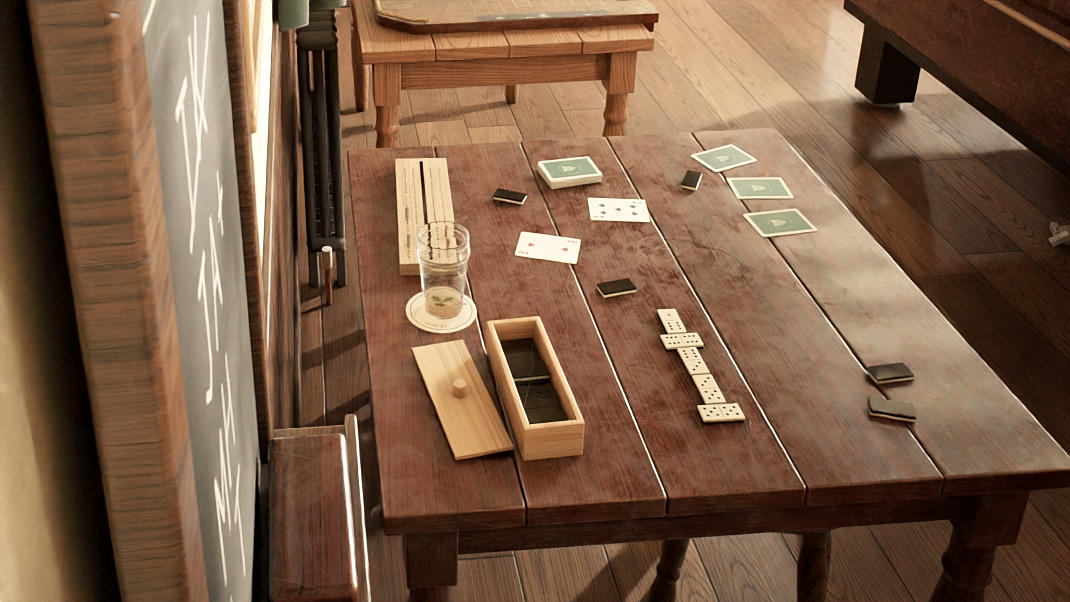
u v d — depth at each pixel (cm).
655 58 393.8
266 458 68.3
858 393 127.6
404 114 357.1
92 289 23.4
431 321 141.8
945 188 305.7
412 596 123.3
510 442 120.3
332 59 246.0
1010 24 273.5
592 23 232.0
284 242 203.3
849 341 136.3
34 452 25.2
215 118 48.9
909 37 320.1
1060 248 277.3
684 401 127.1
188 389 35.0
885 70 345.5
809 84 370.4
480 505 113.5
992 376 129.7
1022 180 308.6
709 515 121.4
